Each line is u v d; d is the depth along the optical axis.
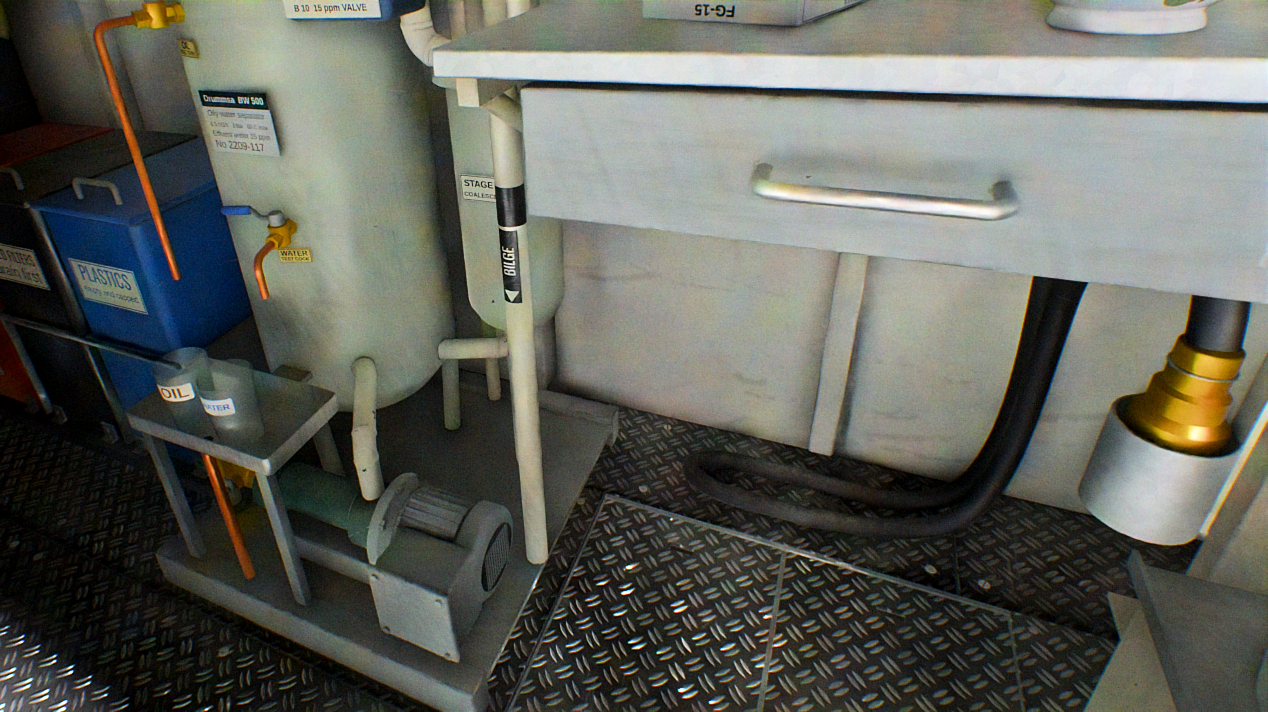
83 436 1.497
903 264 1.113
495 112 0.607
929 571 1.086
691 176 0.480
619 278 1.357
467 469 1.285
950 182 0.412
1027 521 1.154
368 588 1.075
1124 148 0.369
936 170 0.412
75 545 1.269
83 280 1.252
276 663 1.037
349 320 1.066
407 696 0.984
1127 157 0.370
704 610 1.059
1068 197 0.389
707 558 1.140
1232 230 0.364
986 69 0.381
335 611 1.027
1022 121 0.383
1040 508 1.175
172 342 1.224
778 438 1.360
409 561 0.908
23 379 1.559
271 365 1.177
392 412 1.447
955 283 1.091
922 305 1.128
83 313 1.345
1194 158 0.358
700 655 0.998
